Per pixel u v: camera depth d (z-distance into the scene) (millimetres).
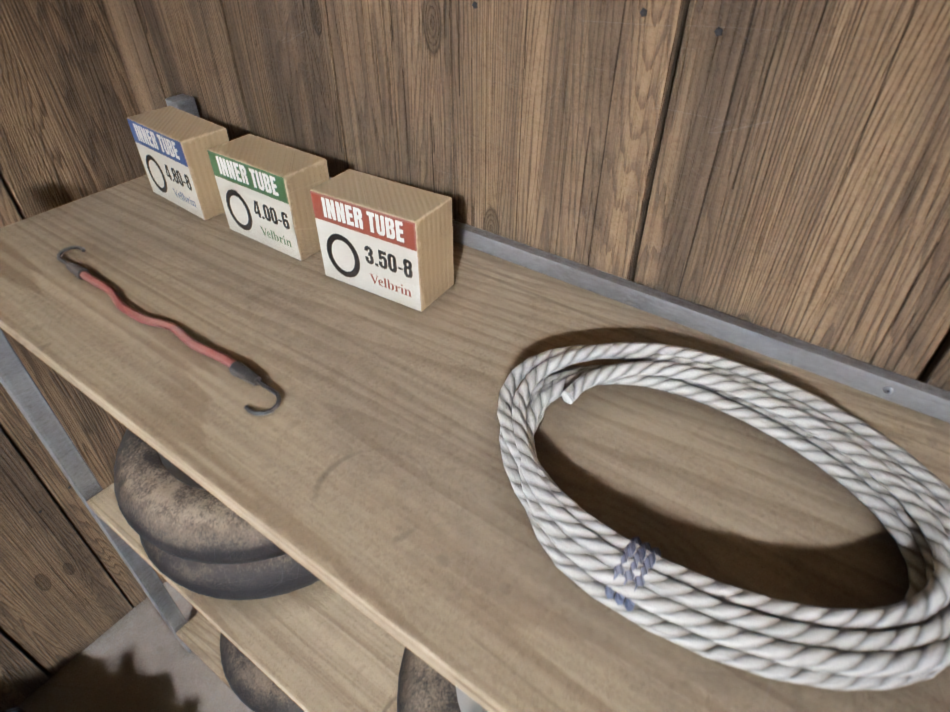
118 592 1374
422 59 621
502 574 386
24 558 1155
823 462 432
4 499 1080
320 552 399
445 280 623
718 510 423
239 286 642
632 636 356
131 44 925
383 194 583
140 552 916
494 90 588
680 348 496
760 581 382
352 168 773
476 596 375
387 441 473
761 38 437
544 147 588
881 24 394
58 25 879
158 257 688
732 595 336
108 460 1222
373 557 396
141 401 509
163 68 906
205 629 1289
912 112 408
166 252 697
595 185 577
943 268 445
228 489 439
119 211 776
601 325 587
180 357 553
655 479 444
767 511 422
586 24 503
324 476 447
